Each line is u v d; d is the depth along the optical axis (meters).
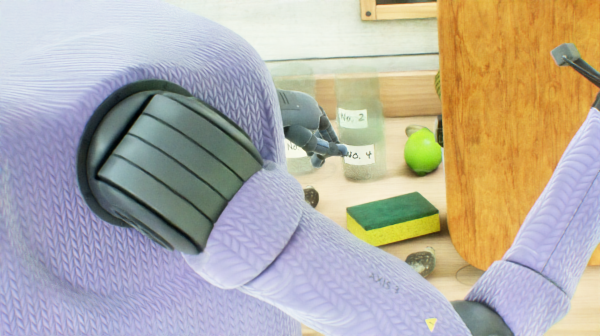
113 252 1.305
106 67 1.272
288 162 2.287
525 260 1.415
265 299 1.285
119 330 1.317
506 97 1.845
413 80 2.361
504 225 1.912
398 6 2.325
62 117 1.244
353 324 1.306
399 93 2.372
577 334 1.826
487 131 1.862
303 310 1.289
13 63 1.308
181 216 1.202
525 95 1.845
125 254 1.313
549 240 1.421
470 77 1.834
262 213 1.230
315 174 2.243
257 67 1.352
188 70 1.302
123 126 1.247
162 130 1.212
